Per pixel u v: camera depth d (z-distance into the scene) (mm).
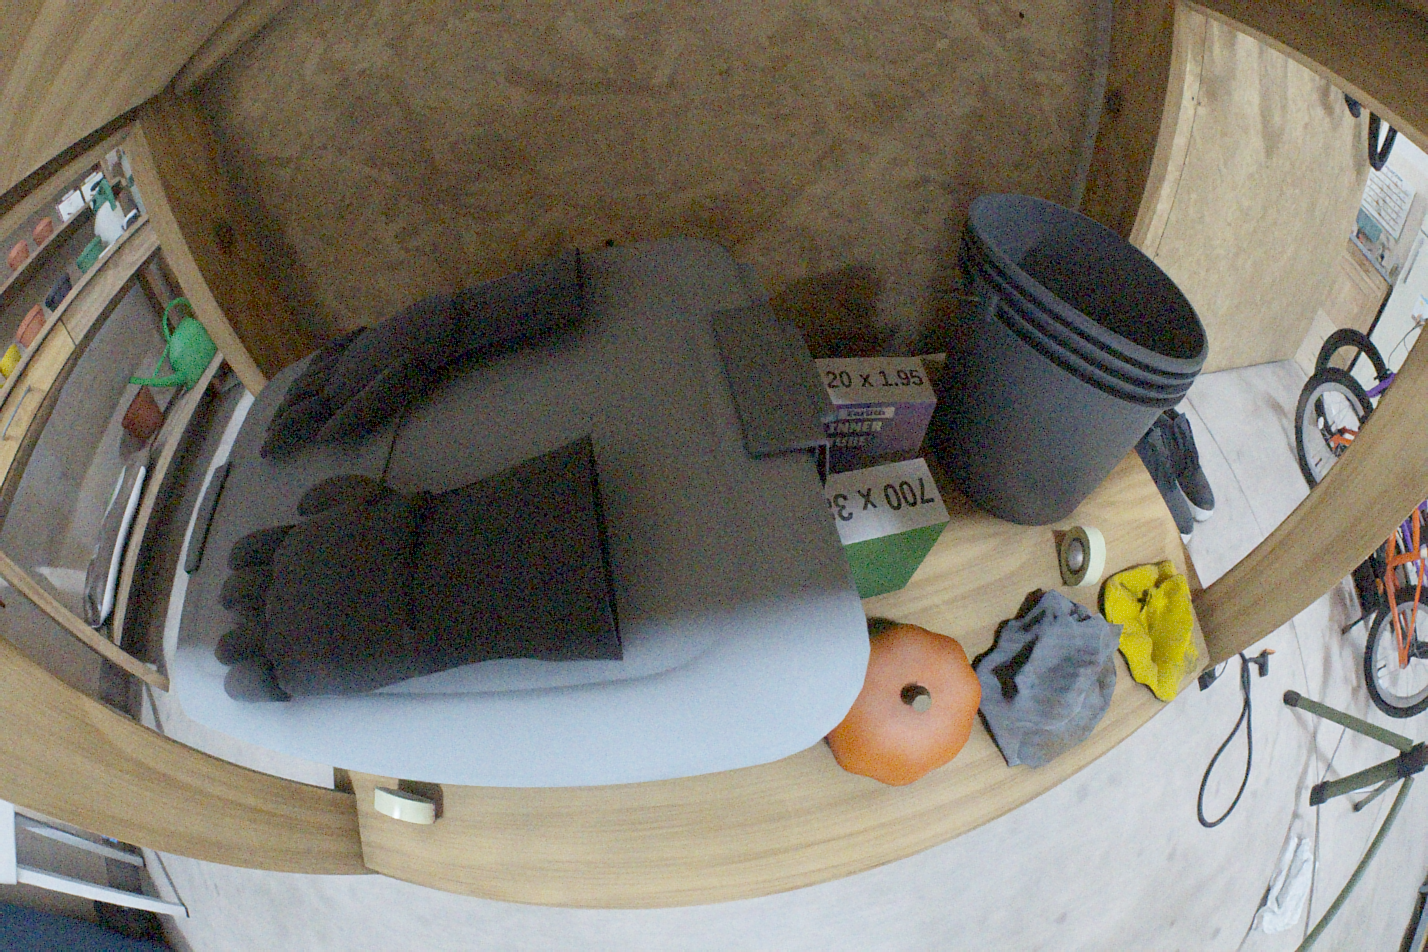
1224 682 379
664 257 271
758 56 279
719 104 313
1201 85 187
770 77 297
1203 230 405
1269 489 549
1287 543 173
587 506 149
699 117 321
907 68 288
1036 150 350
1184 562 341
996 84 291
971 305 320
